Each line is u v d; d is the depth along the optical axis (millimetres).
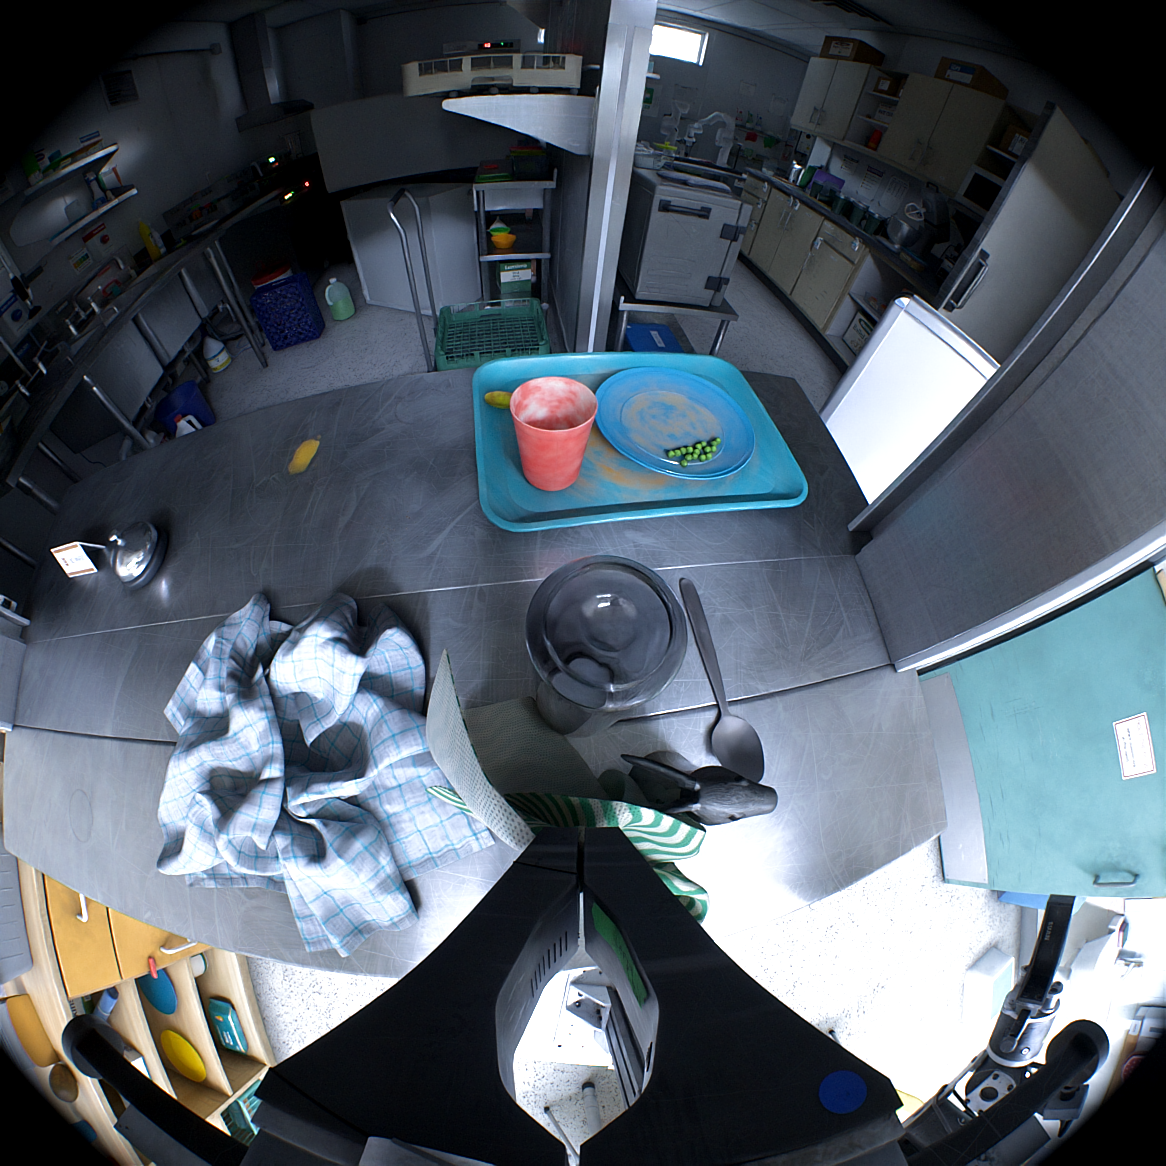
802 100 1317
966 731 990
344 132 1351
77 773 216
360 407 423
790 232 1997
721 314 1339
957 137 596
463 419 419
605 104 586
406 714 270
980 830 864
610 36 380
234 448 393
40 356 545
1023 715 761
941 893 966
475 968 50
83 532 330
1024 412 161
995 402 202
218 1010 560
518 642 326
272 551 341
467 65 437
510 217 1790
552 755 283
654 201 917
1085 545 134
